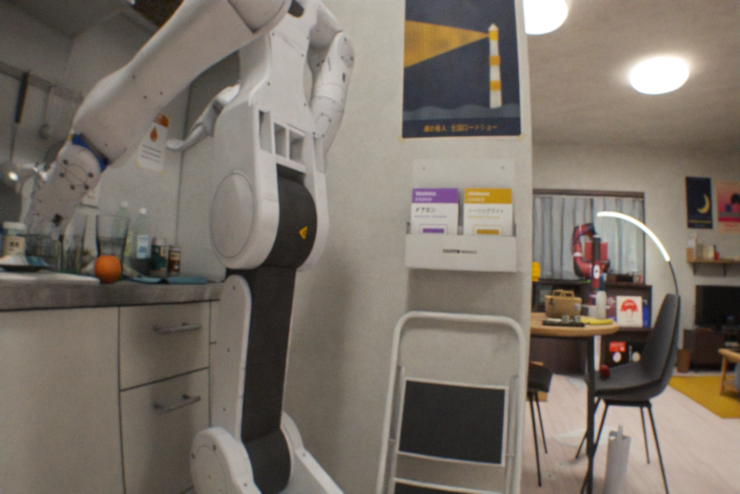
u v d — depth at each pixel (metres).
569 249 4.598
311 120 0.796
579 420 2.635
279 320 0.727
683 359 3.721
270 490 0.693
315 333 1.325
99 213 1.158
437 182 1.230
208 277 1.450
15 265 0.586
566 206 4.637
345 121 1.341
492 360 1.147
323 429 1.295
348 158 1.328
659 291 4.194
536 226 4.726
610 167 4.475
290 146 0.793
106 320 0.657
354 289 1.293
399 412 1.112
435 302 1.210
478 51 1.214
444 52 1.249
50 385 0.529
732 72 2.391
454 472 1.155
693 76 2.591
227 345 0.683
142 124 0.503
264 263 0.669
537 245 4.722
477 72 1.212
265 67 0.700
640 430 2.321
